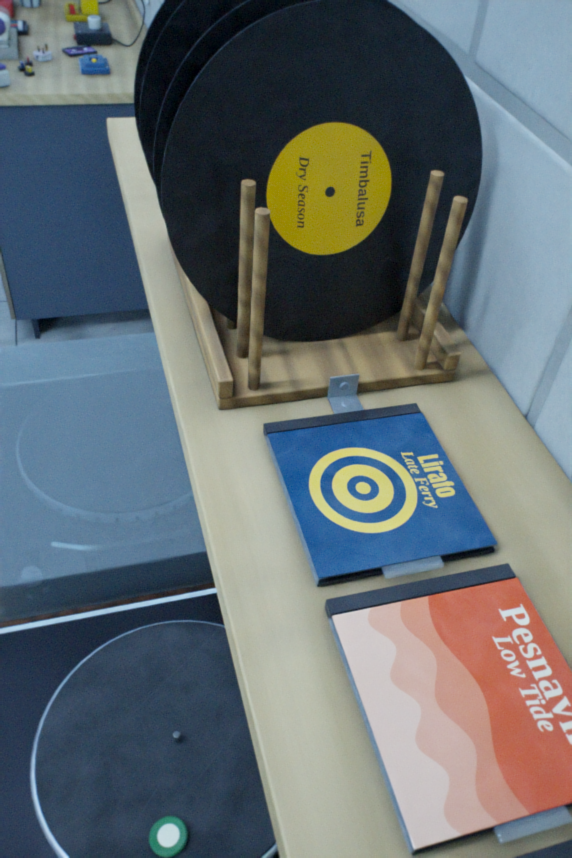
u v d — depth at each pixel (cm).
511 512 52.2
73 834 62.3
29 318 273.9
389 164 55.7
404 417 56.9
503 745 39.1
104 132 235.3
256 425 56.4
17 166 235.2
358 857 35.5
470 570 47.1
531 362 58.4
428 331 58.3
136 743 68.2
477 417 59.2
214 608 81.6
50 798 64.2
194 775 66.6
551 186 53.0
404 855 35.8
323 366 60.3
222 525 49.2
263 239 48.4
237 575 46.5
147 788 65.4
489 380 62.7
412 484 52.0
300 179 54.4
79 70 237.5
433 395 60.7
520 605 45.5
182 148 50.8
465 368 63.6
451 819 36.2
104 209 252.9
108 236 260.1
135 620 79.7
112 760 66.9
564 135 51.1
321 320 61.6
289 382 58.5
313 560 46.6
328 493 50.7
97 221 255.2
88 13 270.9
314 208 56.0
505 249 59.8
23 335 281.5
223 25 50.9
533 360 58.1
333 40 49.8
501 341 62.3
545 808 36.9
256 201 54.4
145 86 58.8
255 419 56.8
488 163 60.5
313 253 58.0
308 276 59.0
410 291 60.2
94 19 253.4
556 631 45.5
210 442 54.7
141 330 289.9
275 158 53.0
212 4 57.0
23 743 69.5
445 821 36.1
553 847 35.7
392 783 37.2
